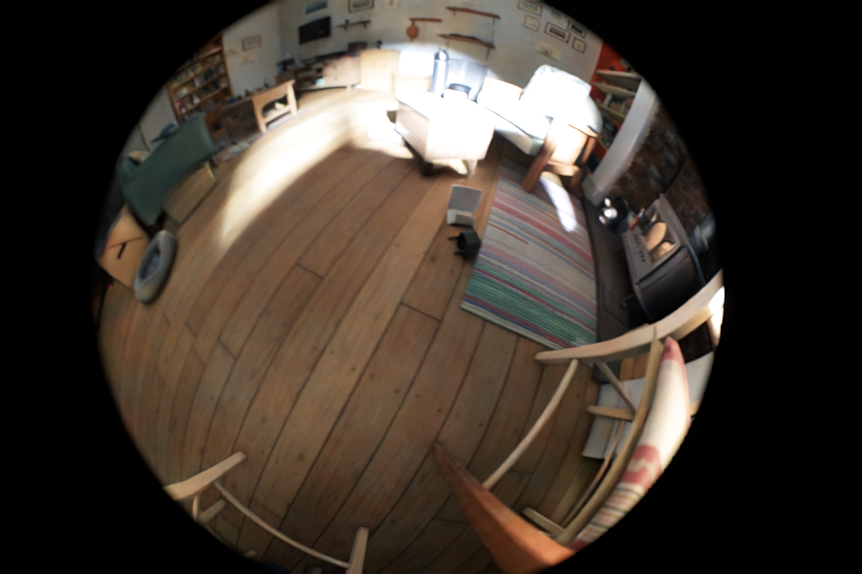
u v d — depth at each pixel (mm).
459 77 1547
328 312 577
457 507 332
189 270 597
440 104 593
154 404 274
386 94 1734
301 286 606
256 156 1012
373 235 707
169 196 635
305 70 1671
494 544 60
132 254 402
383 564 183
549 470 365
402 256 675
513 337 575
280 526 219
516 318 595
